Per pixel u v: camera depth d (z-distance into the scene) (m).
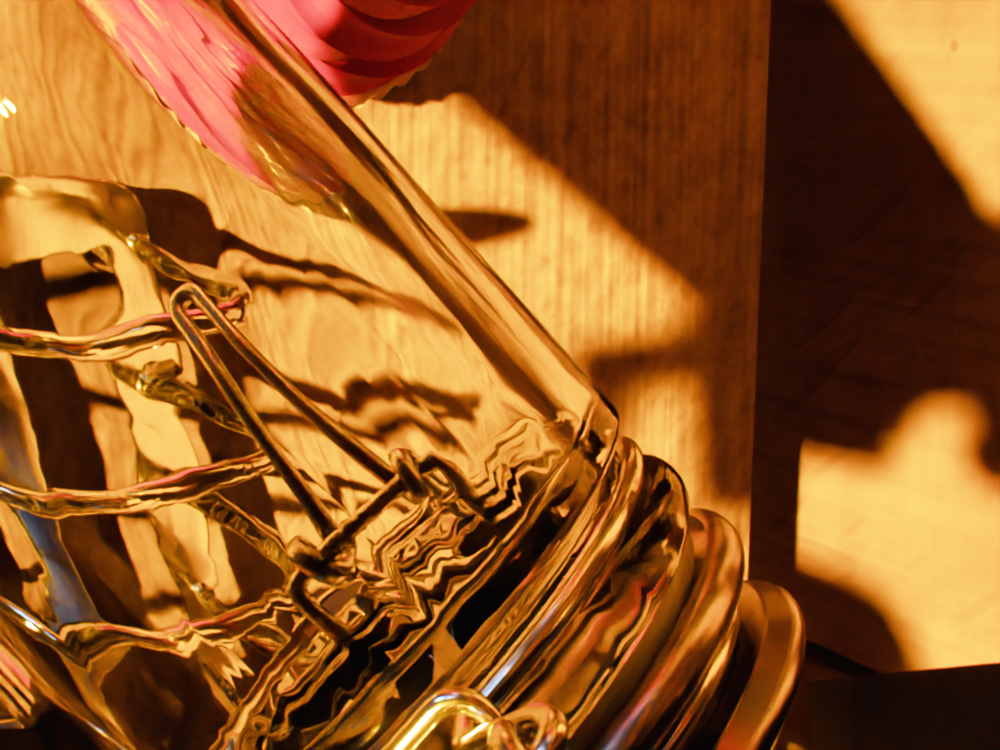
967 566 0.399
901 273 0.408
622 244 0.340
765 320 0.453
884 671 0.428
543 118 0.323
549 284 0.331
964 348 0.393
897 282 0.410
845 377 0.428
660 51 0.337
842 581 0.437
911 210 0.403
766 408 0.456
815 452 0.441
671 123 0.342
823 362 0.435
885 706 0.099
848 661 0.449
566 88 0.325
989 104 0.380
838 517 0.436
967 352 0.393
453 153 0.313
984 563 0.395
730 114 0.351
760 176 0.359
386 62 0.261
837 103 0.421
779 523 0.456
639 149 0.339
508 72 0.317
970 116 0.385
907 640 0.419
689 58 0.342
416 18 0.249
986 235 0.384
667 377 0.353
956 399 0.397
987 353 0.387
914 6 0.396
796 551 0.451
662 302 0.349
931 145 0.396
